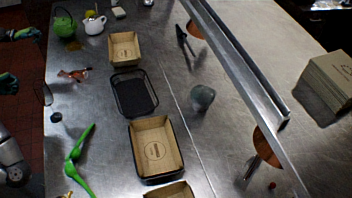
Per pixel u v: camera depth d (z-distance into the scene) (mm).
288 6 2362
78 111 1037
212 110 1102
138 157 897
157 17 1559
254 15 723
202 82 1209
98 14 1499
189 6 723
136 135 982
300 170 400
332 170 402
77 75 1143
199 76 1235
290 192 413
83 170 866
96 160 898
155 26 1490
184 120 1055
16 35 1022
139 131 995
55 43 1326
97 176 857
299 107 495
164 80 1198
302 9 2205
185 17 1584
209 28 648
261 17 720
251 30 666
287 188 879
